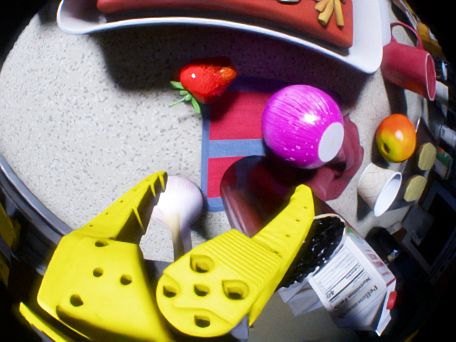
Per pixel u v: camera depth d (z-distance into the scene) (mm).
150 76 160
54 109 137
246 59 176
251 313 64
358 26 152
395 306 5206
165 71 162
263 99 199
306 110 142
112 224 70
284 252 63
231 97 189
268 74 189
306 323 1828
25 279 801
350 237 266
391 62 187
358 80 220
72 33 74
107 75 145
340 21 134
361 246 258
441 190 891
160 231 245
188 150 206
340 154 221
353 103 236
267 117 167
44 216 166
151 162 200
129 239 75
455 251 555
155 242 251
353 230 320
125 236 72
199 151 210
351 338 1488
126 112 168
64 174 172
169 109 180
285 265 60
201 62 144
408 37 197
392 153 234
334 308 223
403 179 407
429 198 1031
